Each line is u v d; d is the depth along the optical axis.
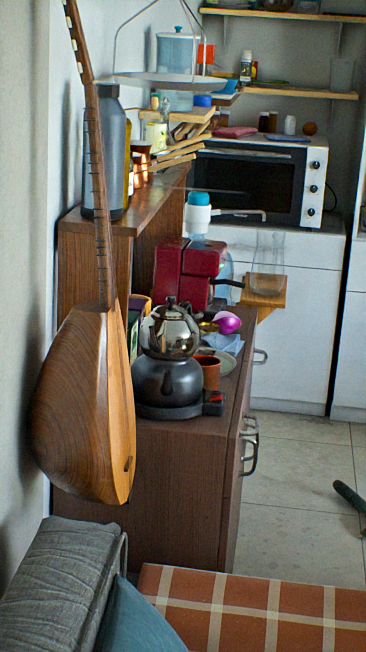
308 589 1.891
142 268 2.911
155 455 2.055
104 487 1.777
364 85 4.091
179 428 2.044
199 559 2.122
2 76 1.503
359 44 4.238
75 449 1.757
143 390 2.077
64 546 1.638
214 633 1.810
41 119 1.757
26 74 1.633
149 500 2.092
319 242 3.986
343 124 4.356
